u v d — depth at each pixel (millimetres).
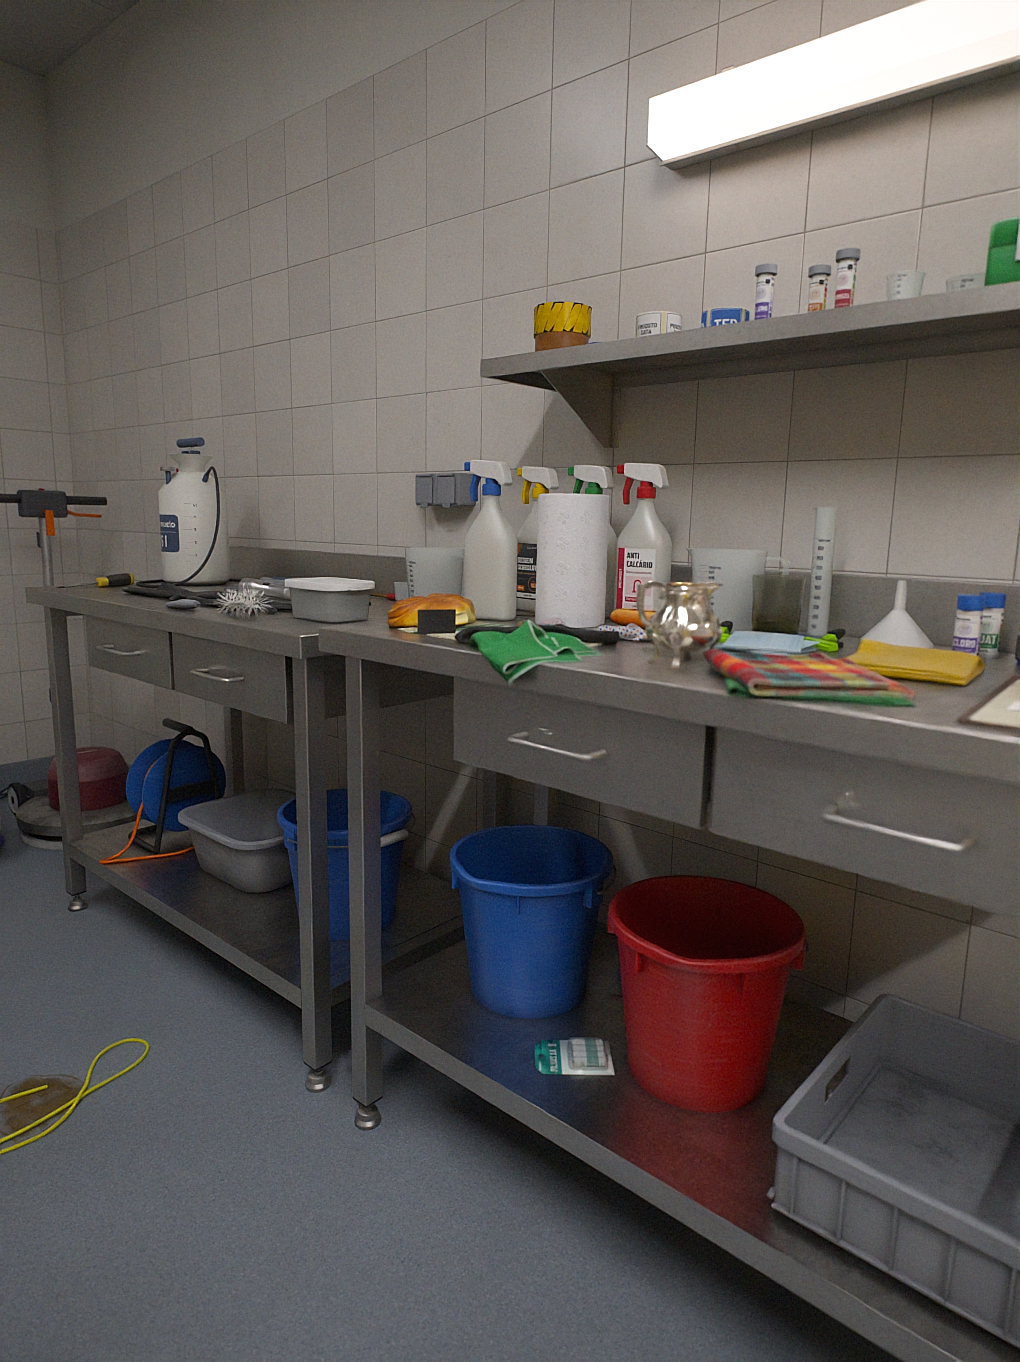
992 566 1266
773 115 1325
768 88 1303
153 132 2637
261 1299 1193
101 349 3038
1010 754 740
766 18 1385
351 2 2002
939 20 1144
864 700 875
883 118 1290
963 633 1141
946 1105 1241
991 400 1241
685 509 1589
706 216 1493
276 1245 1281
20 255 3087
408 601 1402
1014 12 1089
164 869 2131
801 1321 1177
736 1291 1220
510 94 1736
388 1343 1133
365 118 2019
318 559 2316
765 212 1424
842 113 1297
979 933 1340
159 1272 1232
